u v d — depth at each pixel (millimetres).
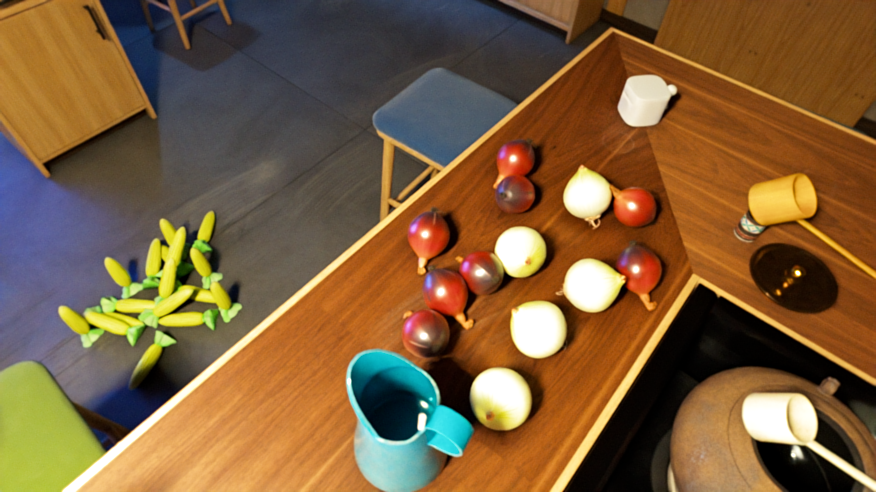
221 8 2908
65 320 1713
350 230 2146
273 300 1943
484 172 1042
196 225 2138
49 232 2096
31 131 2121
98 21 2099
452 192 1008
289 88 2672
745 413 677
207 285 1960
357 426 647
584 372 799
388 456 609
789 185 844
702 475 679
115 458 707
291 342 815
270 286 1978
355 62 2816
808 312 806
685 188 1032
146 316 1818
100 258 2030
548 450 730
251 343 812
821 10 2376
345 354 805
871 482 643
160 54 2809
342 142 2449
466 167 1049
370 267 901
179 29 2757
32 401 1020
